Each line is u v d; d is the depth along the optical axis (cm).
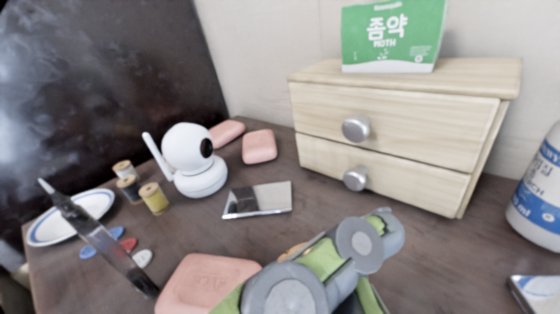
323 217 29.1
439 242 23.9
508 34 24.2
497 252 22.3
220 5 47.9
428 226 25.7
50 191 15.6
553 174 19.2
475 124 19.2
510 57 25.0
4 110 35.4
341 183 33.9
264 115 57.9
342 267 6.6
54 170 41.6
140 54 46.9
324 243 7.4
